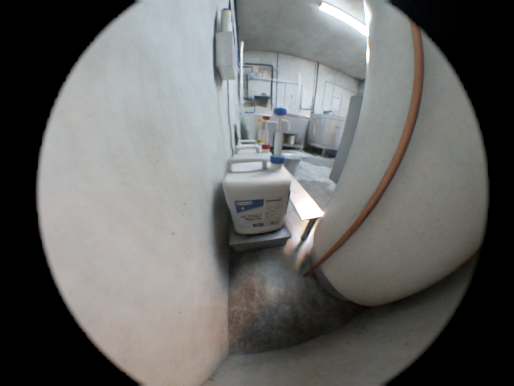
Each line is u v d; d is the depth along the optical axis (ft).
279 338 0.788
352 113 0.900
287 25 2.722
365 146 0.588
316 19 1.902
